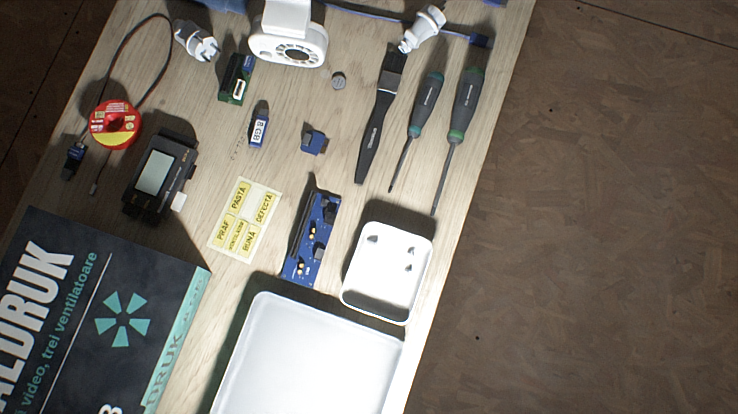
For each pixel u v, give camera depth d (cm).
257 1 86.9
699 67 160.6
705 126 157.0
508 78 83.7
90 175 81.6
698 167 154.7
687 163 154.9
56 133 83.0
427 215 79.7
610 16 164.3
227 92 82.7
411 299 76.6
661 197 153.1
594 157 155.7
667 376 143.6
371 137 81.3
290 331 76.4
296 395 74.7
